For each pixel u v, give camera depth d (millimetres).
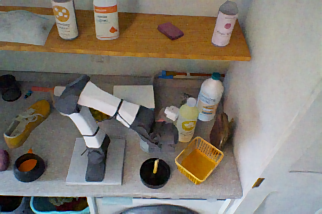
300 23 788
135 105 912
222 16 997
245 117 1167
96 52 1040
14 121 1242
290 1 845
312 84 723
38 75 1467
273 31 950
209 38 1127
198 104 1346
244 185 1157
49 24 1101
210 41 1114
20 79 1487
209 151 1280
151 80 1462
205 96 1272
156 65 1445
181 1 1186
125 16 1193
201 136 1332
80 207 1739
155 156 1245
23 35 1062
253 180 1074
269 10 986
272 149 931
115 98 900
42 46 1027
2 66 1443
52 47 1027
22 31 1028
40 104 1339
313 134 832
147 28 1146
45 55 1393
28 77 1477
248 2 1193
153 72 1481
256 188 1100
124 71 1474
